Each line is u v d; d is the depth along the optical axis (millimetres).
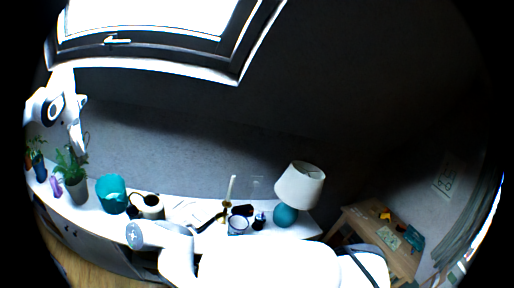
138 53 368
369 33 321
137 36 314
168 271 208
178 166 702
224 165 796
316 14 296
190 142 679
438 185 732
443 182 679
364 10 252
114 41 249
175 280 192
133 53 358
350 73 487
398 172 1238
